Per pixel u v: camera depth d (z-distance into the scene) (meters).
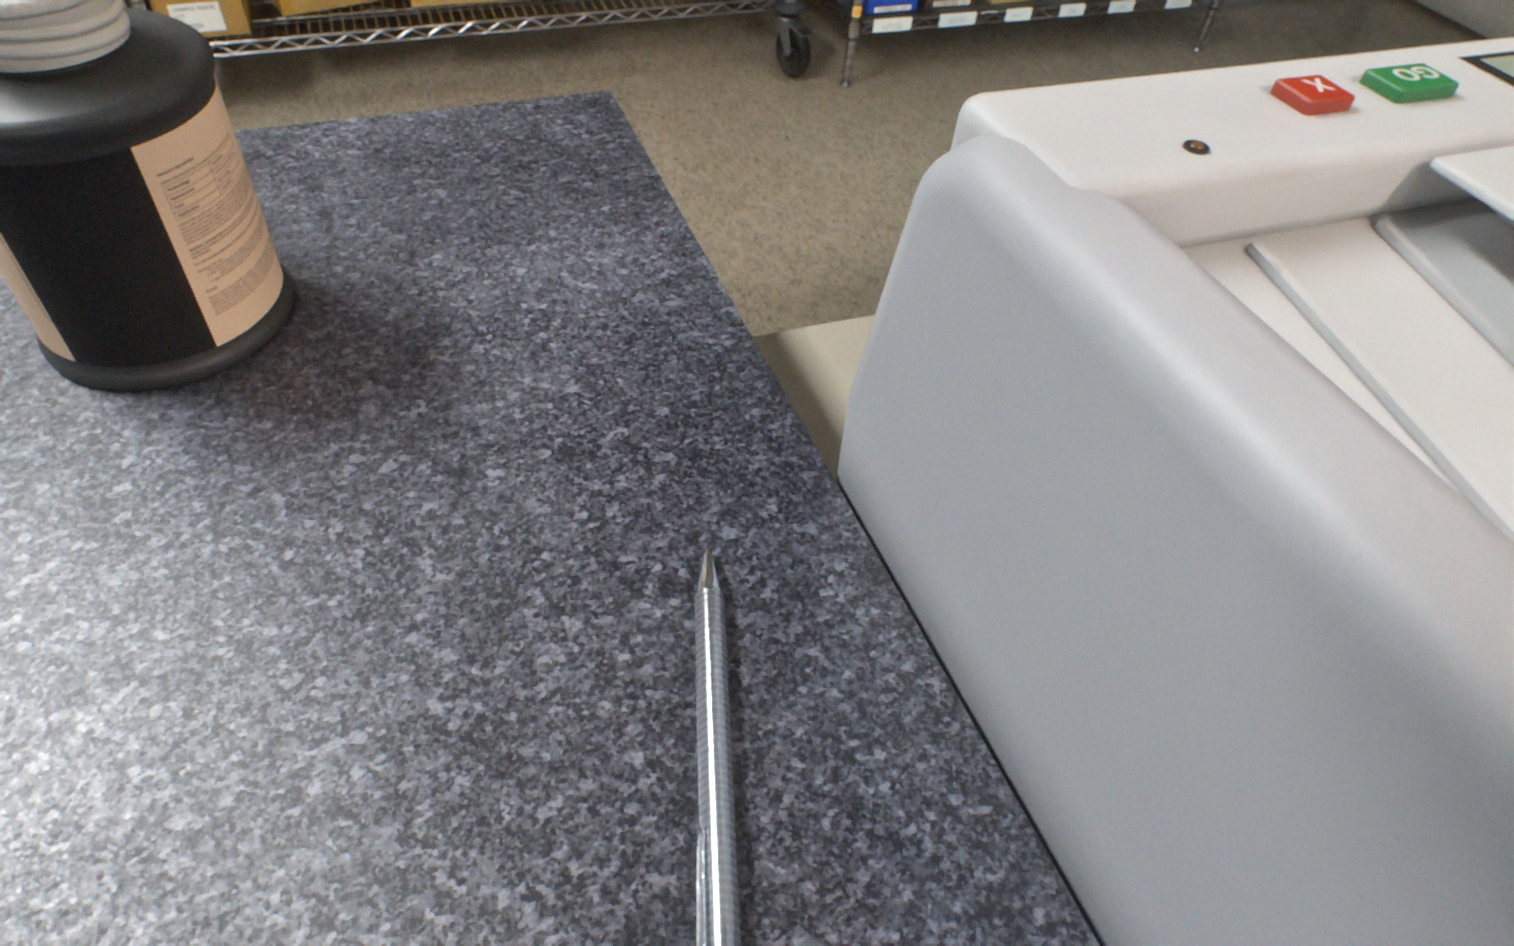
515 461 0.325
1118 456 0.193
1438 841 0.141
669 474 0.325
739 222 2.038
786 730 0.262
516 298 0.386
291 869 0.228
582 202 0.438
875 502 0.314
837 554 0.306
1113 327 0.189
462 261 0.401
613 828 0.240
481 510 0.309
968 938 0.227
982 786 0.254
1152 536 0.188
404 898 0.226
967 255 0.229
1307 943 0.171
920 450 0.275
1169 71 2.738
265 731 0.252
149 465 0.313
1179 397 0.176
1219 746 0.182
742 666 0.275
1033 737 0.249
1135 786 0.211
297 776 0.244
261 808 0.238
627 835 0.239
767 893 0.232
